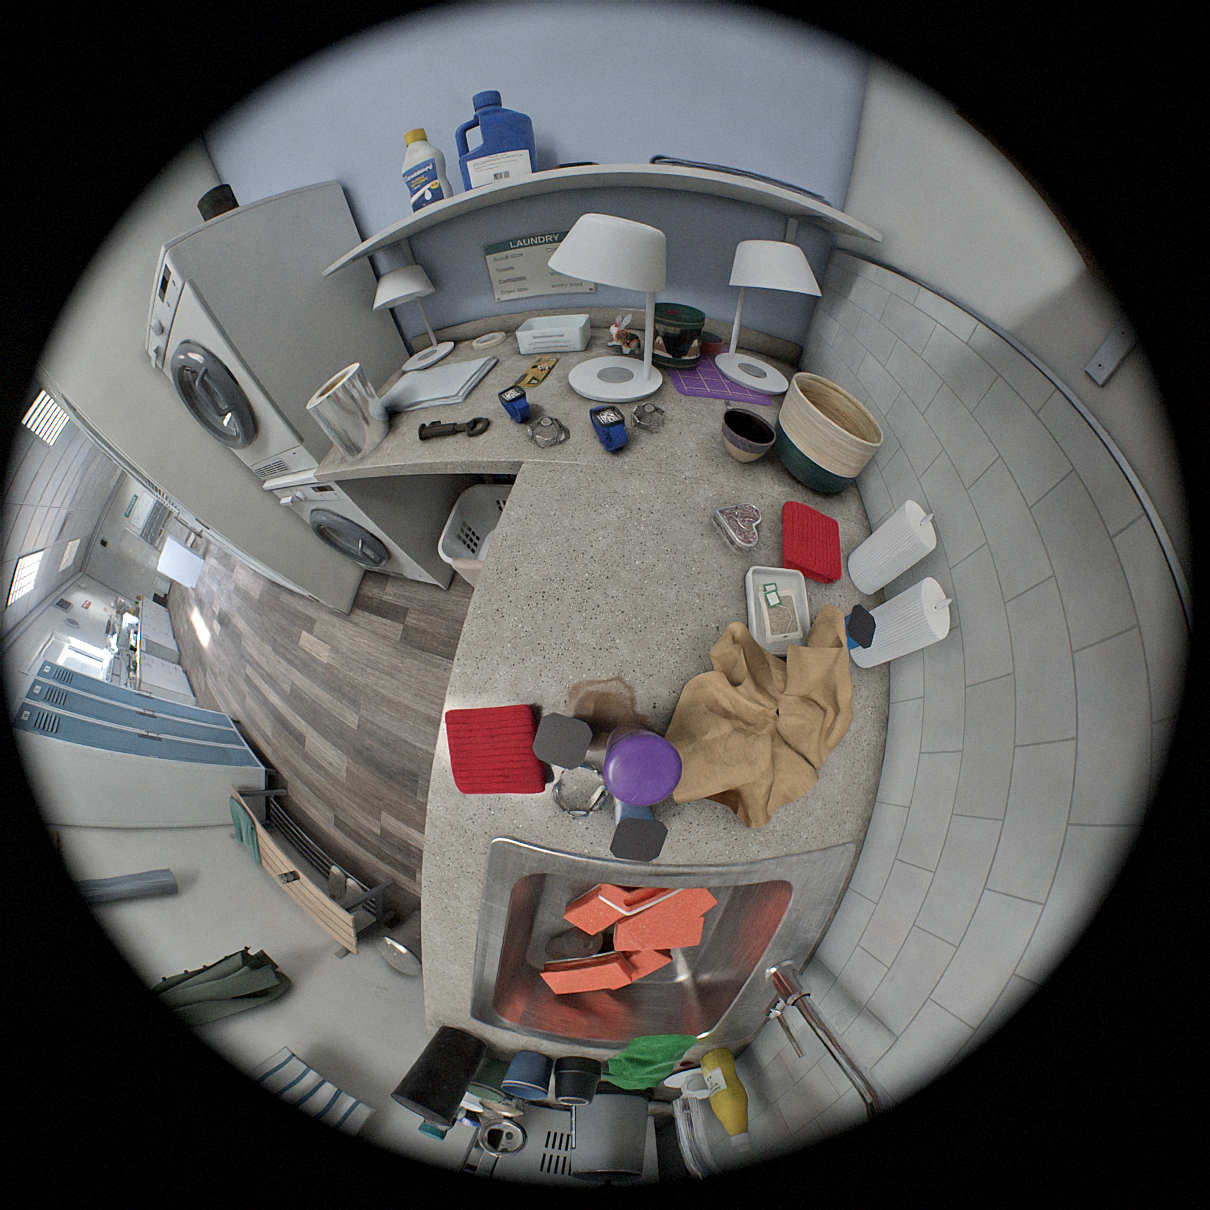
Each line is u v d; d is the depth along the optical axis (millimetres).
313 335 359
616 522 412
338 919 353
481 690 338
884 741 259
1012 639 82
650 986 205
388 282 386
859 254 163
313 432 521
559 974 202
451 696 336
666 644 347
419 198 178
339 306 379
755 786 230
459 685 341
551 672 343
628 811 237
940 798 114
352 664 1275
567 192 277
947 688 170
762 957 140
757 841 241
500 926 202
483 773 268
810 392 368
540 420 480
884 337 229
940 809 105
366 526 914
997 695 88
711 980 168
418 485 1047
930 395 177
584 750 231
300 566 997
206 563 1921
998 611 107
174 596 1883
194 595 1719
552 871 245
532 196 284
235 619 1455
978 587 142
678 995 168
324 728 1129
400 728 1150
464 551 1345
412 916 639
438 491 1189
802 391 369
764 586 351
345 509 812
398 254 383
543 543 406
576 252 249
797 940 141
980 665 123
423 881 228
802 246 269
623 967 211
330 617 1389
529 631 363
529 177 163
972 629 146
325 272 238
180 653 1335
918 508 232
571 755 230
